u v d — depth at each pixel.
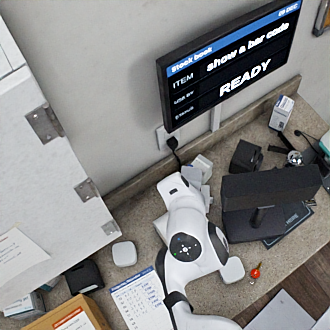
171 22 0.732
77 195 0.520
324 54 1.293
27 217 0.485
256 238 1.100
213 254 0.824
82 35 0.629
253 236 1.098
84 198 0.535
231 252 1.122
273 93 1.254
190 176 0.948
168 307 0.802
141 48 0.743
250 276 1.085
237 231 1.109
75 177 0.481
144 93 0.868
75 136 0.840
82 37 0.633
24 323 1.068
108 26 0.648
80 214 0.569
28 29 0.552
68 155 0.436
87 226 0.616
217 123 1.170
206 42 0.727
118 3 0.618
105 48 0.686
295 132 1.279
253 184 0.840
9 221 0.466
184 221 0.798
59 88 0.697
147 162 1.141
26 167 0.406
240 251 1.121
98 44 0.668
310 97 1.556
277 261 1.096
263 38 0.829
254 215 1.039
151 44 0.751
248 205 0.892
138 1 0.640
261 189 0.833
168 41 0.773
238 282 1.080
